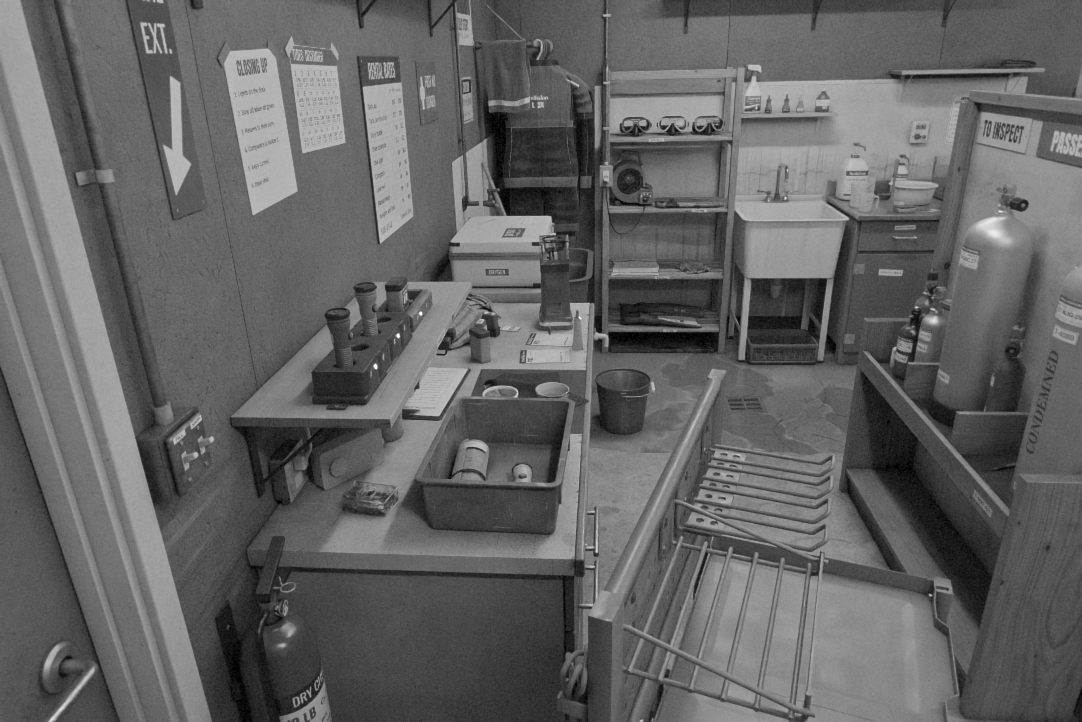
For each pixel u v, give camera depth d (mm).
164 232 1071
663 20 4247
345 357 1297
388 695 1454
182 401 1120
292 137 1512
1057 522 1762
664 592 1033
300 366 1463
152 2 1032
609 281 4865
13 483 890
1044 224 2110
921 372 2453
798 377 4181
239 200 1293
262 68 1372
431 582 1337
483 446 1540
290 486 1427
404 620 1376
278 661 1201
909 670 1110
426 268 2672
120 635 1032
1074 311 1682
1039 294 2133
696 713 1050
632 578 783
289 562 1323
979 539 2466
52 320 850
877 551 2712
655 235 4724
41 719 935
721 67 4319
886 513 2731
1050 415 1777
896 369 2650
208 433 1195
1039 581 1830
